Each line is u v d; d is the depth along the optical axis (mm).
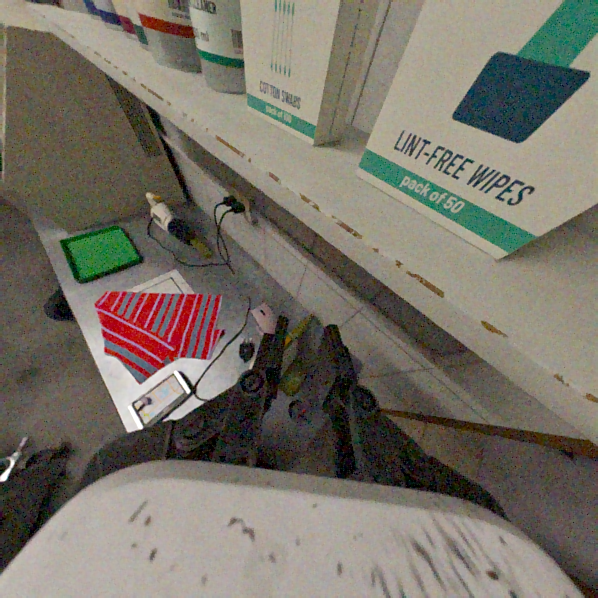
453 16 71
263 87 154
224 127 145
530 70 66
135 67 202
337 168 137
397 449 56
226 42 176
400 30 157
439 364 315
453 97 82
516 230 89
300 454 412
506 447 1092
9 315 1148
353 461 64
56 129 487
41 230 631
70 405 962
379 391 585
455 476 54
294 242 438
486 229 97
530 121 71
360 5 106
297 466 978
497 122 77
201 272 646
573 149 68
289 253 504
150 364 458
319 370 100
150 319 518
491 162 84
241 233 672
